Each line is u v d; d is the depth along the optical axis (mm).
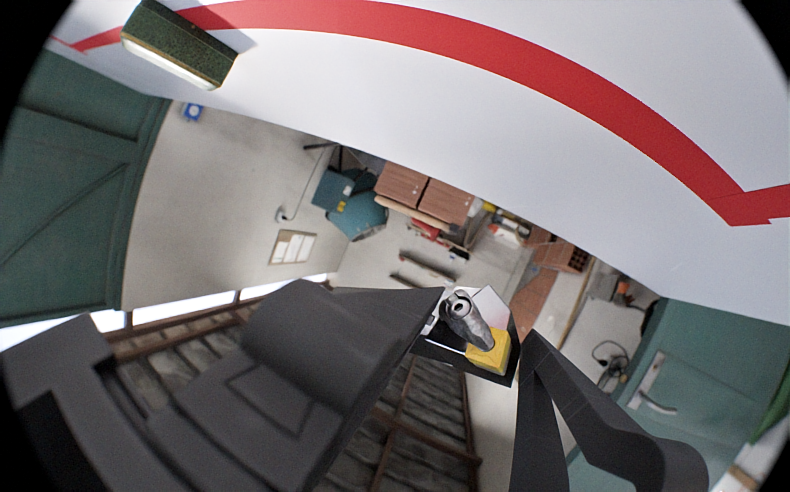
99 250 710
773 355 352
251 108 241
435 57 78
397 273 3610
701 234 82
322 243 2978
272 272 2213
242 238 1657
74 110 410
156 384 1002
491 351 74
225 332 1794
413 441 1734
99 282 741
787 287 52
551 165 118
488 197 235
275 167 1669
